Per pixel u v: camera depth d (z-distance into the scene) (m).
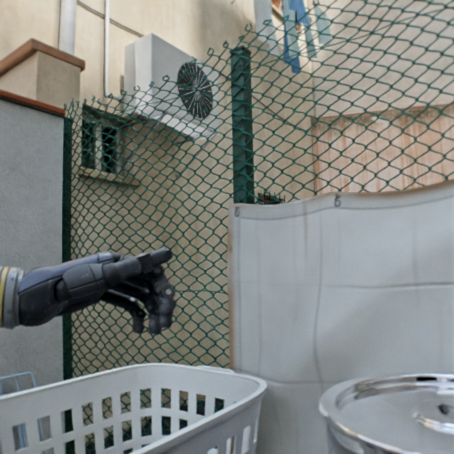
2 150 1.205
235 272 1.031
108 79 2.832
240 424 0.721
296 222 0.951
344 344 0.828
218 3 4.027
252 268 1.004
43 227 1.305
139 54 2.726
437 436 0.346
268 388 0.922
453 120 4.663
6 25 2.230
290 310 0.939
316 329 0.857
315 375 0.866
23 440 1.156
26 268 1.249
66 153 1.538
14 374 1.192
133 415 0.979
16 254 1.225
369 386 0.497
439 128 4.753
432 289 0.749
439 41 4.893
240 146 1.065
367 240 0.826
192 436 0.599
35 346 1.255
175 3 3.477
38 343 1.264
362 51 5.477
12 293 0.362
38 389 0.810
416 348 0.768
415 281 0.756
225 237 3.869
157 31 3.271
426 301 0.759
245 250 1.018
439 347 0.741
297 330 0.906
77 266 0.390
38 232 1.289
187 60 2.957
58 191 1.357
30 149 1.281
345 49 5.622
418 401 0.441
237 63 1.086
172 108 2.792
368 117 5.266
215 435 0.659
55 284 0.378
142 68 2.700
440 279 0.739
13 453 0.744
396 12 5.213
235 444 0.712
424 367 0.754
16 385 1.194
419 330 0.768
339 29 5.682
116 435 0.937
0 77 1.713
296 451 0.910
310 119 5.732
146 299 0.449
